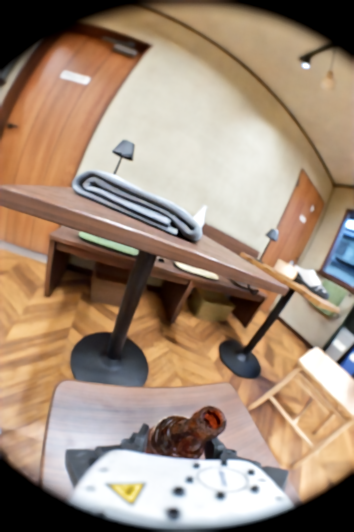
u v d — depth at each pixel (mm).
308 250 2186
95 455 57
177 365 846
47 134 783
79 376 515
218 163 1244
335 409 361
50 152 858
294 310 2149
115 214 239
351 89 485
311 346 1729
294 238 1965
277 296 2379
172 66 748
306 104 945
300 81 731
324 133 1152
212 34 586
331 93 652
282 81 836
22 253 999
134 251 935
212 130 1099
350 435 473
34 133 731
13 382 327
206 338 1209
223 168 1277
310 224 1990
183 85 855
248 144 1241
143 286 541
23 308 634
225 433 216
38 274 926
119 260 908
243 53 704
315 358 635
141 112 883
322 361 626
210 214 1425
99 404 193
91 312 918
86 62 590
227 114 1063
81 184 288
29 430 230
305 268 2170
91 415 169
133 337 907
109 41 534
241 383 868
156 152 1059
